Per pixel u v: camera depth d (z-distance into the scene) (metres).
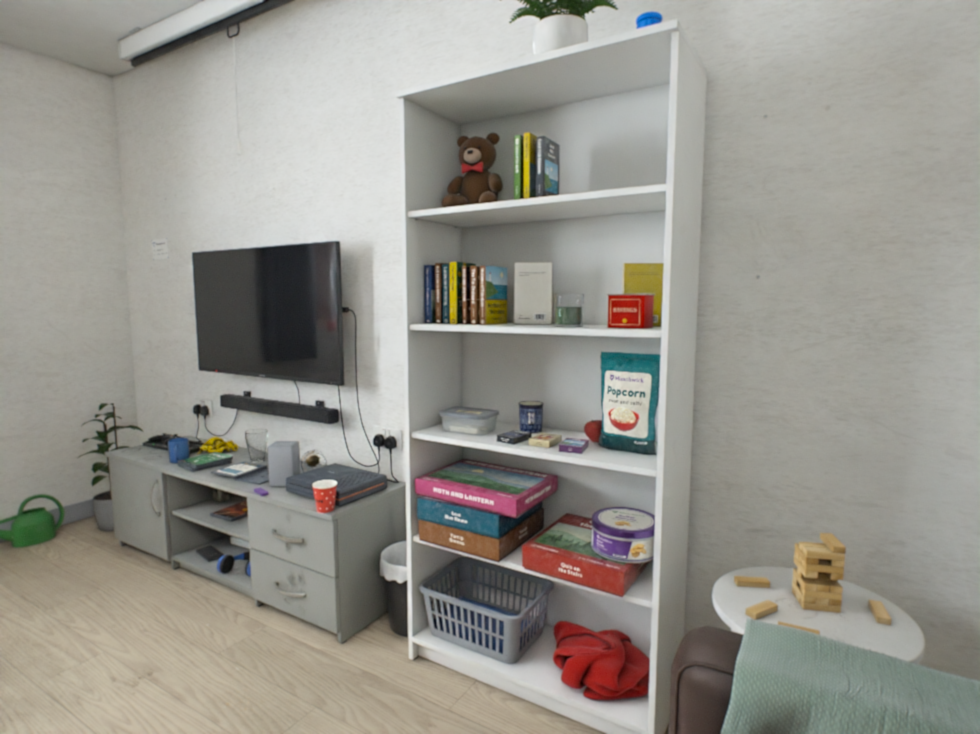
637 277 1.540
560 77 1.490
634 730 1.447
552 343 1.790
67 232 2.919
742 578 1.337
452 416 1.736
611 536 1.475
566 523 1.725
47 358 2.876
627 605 1.742
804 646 0.903
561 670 1.661
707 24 1.501
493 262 1.876
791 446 1.492
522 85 1.545
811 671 0.848
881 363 1.371
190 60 2.684
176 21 2.378
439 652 1.772
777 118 1.437
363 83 2.140
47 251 2.850
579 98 1.643
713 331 1.567
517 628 1.657
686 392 1.508
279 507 2.004
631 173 1.609
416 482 1.768
